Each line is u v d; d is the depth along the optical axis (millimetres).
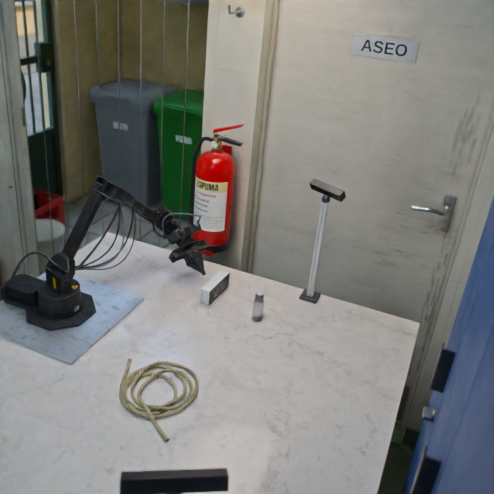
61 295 1677
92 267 1702
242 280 2010
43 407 1399
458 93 1864
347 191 2153
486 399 582
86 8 3880
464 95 1859
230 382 1533
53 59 3771
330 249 2280
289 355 1656
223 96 2083
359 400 1511
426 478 843
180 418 1403
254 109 2054
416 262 2155
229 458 1305
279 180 2249
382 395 1536
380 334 1786
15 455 1265
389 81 1935
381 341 1754
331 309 1890
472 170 1942
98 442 1316
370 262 2232
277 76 2085
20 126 2693
